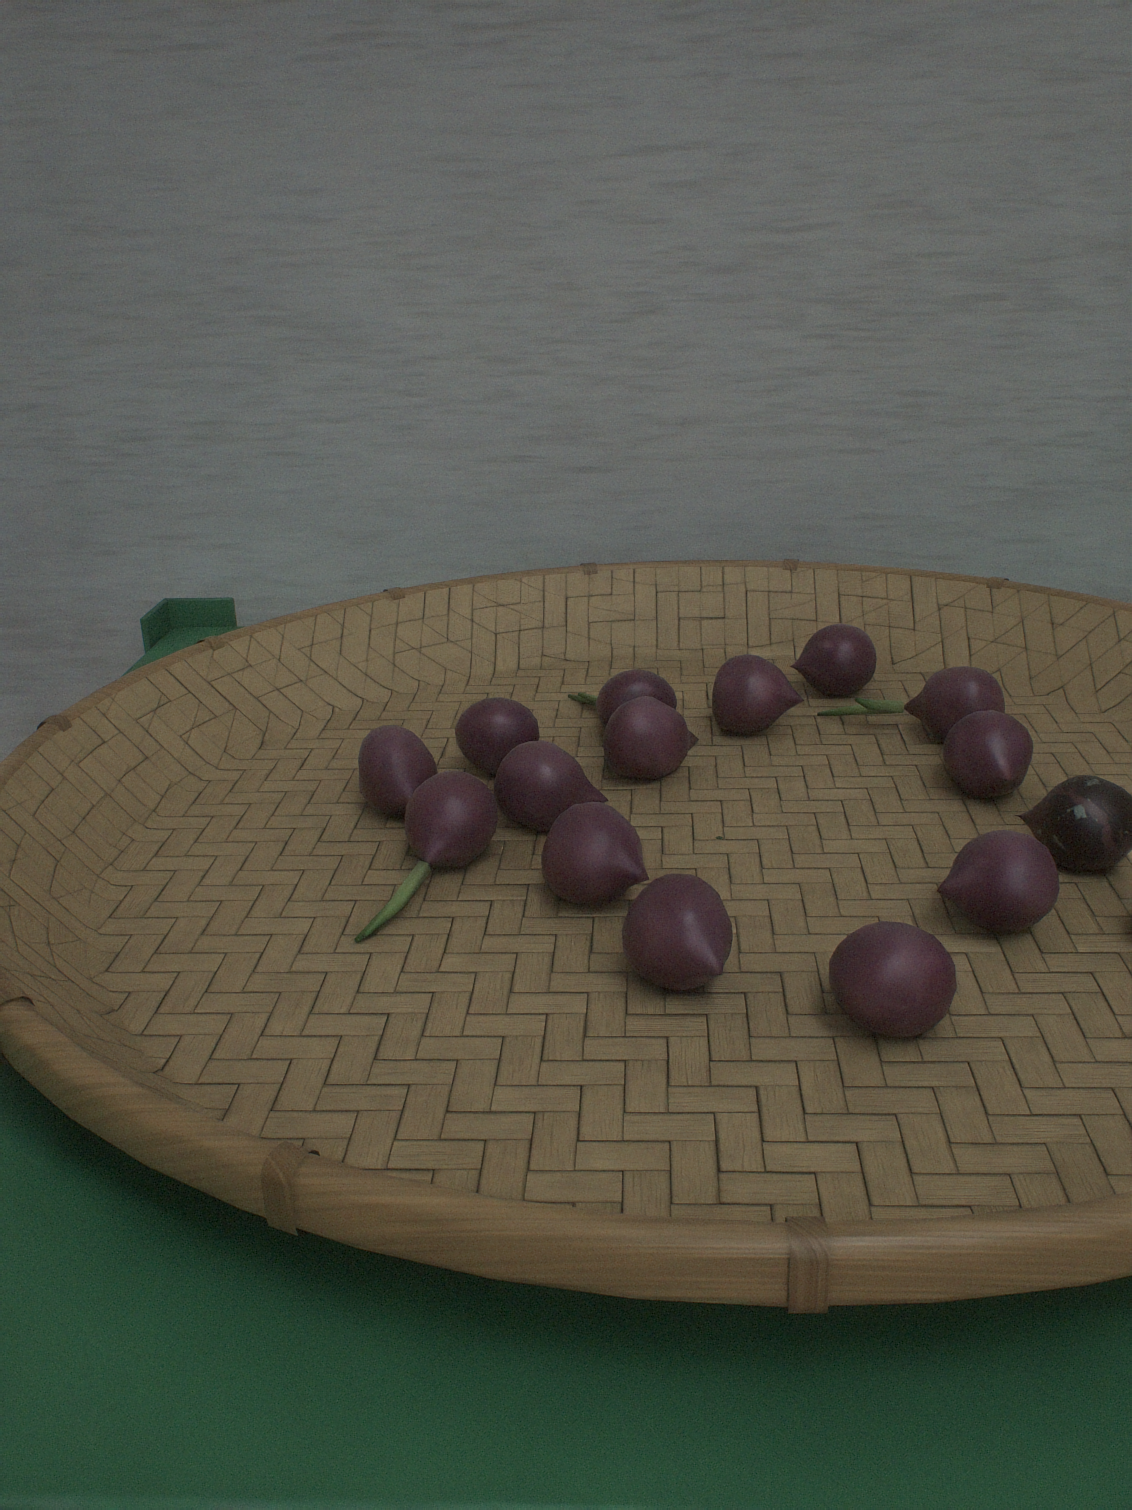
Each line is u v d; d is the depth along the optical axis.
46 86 0.545
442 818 0.370
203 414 0.590
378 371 0.580
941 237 0.551
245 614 0.623
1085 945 0.336
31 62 0.542
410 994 0.323
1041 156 0.539
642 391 0.579
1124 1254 0.206
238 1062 0.300
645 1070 0.293
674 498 0.595
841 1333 0.228
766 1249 0.201
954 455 0.583
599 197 0.551
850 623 0.546
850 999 0.293
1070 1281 0.205
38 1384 0.223
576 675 0.532
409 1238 0.213
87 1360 0.227
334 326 0.574
